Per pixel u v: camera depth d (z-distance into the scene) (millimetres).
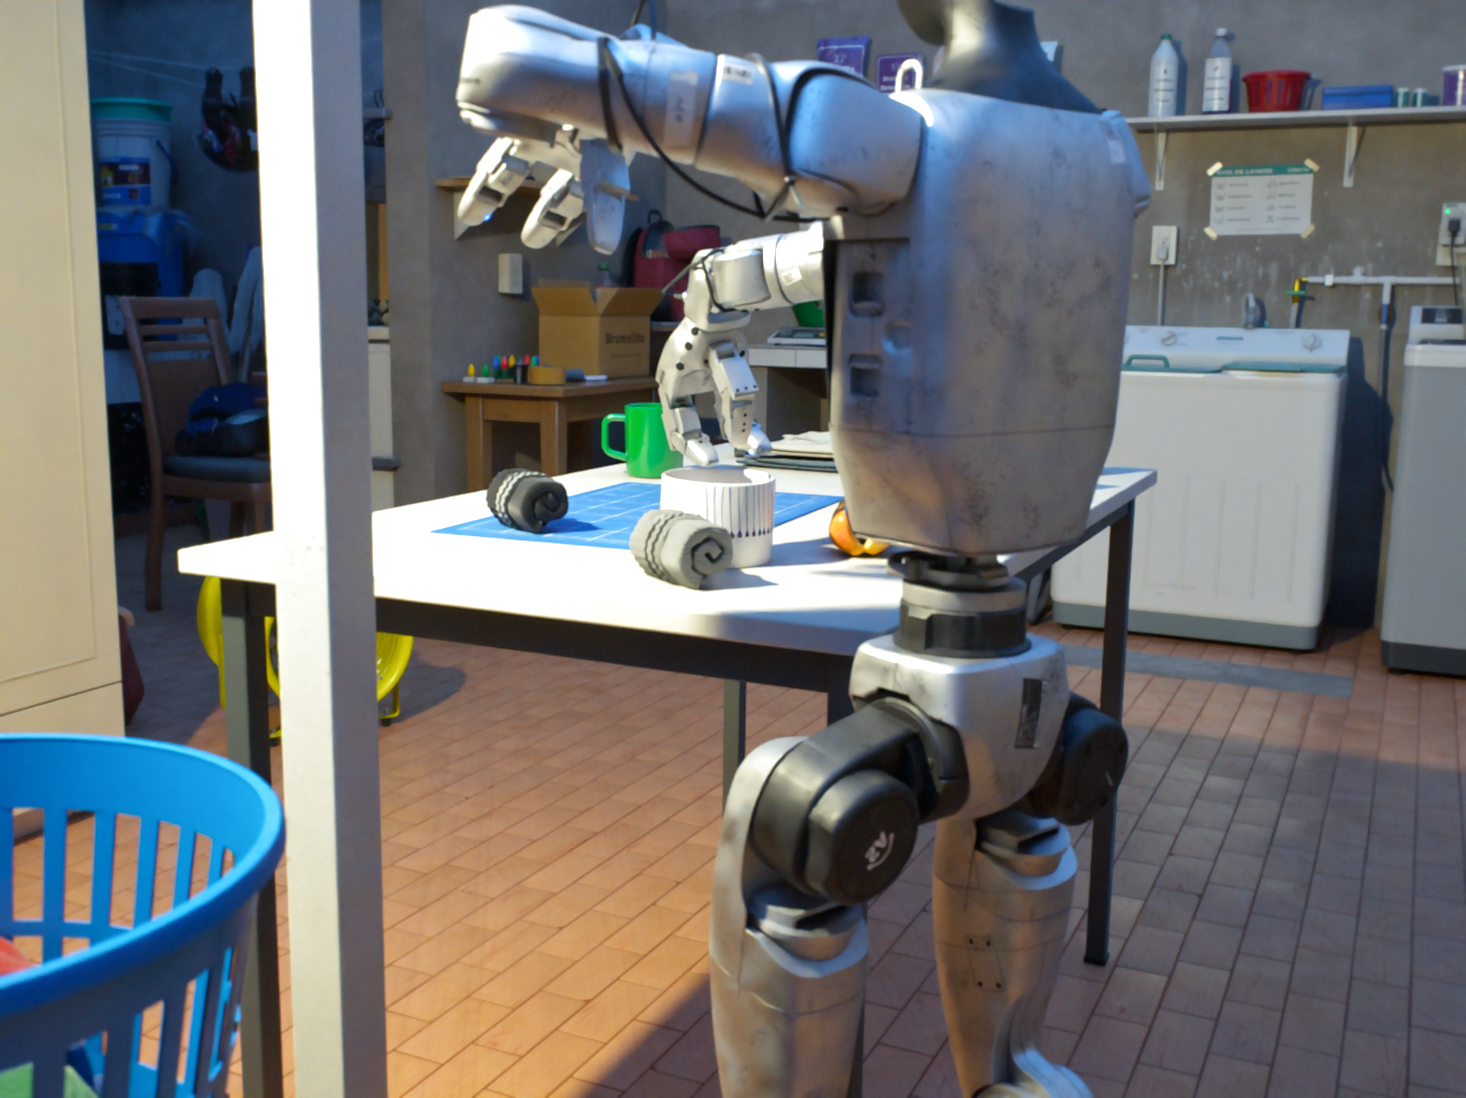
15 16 2473
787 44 5172
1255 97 4393
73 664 2692
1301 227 4541
